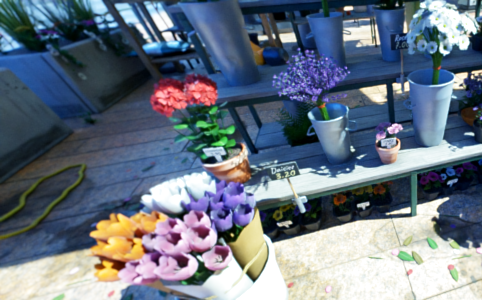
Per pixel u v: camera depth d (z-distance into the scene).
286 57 2.182
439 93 0.844
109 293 0.882
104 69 2.159
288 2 0.993
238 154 0.846
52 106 1.929
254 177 0.900
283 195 0.823
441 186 1.156
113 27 2.581
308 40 3.383
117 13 2.069
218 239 0.581
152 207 0.541
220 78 1.011
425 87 0.828
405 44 0.907
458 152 0.973
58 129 1.713
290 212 1.012
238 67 0.898
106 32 2.262
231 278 0.580
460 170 1.154
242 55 0.887
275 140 1.381
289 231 1.021
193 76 0.707
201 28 0.798
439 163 0.945
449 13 0.646
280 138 1.396
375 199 1.115
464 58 1.103
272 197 0.817
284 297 0.809
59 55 1.823
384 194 1.052
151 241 0.468
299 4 1.011
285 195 0.822
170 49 2.380
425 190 1.148
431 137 0.976
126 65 2.402
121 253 0.475
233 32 0.836
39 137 1.597
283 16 2.920
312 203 1.008
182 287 0.503
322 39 0.932
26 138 1.531
